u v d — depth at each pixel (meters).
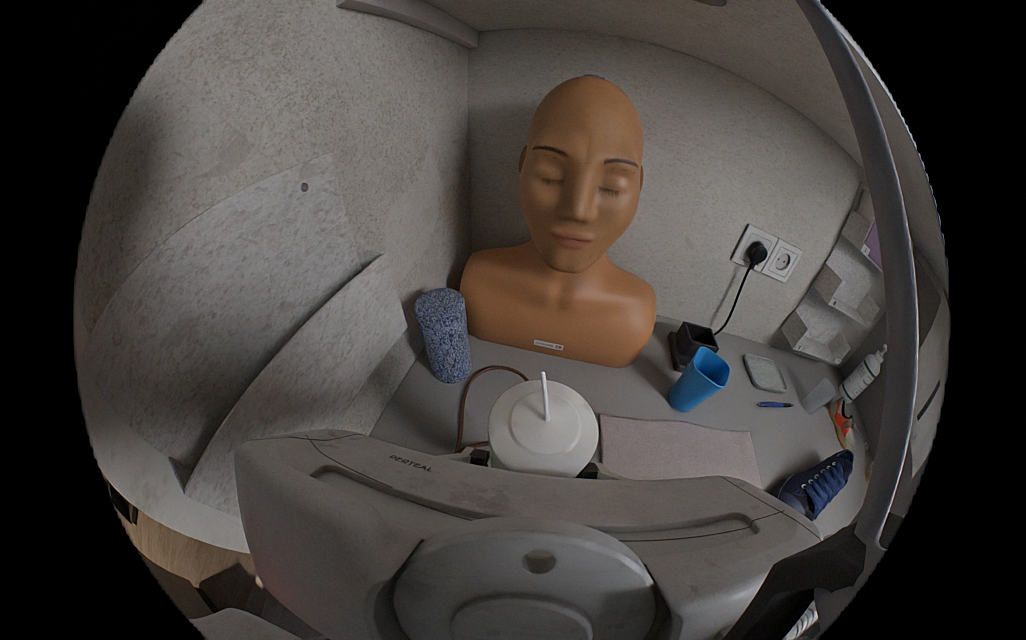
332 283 0.211
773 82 0.142
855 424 0.249
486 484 0.079
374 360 0.242
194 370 0.087
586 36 0.238
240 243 0.112
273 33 0.057
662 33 0.170
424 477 0.077
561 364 0.424
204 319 0.094
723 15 0.077
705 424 0.335
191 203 0.069
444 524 0.055
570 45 0.255
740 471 0.264
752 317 0.451
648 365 0.426
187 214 0.068
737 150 0.272
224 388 0.111
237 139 0.083
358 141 0.190
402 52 0.182
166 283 0.062
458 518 0.059
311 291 0.188
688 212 0.375
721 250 0.393
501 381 0.395
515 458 0.105
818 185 0.222
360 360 0.220
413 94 0.231
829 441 0.255
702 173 0.323
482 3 0.166
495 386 0.388
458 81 0.303
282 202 0.137
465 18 0.207
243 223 0.110
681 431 0.325
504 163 0.420
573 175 0.215
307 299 0.185
